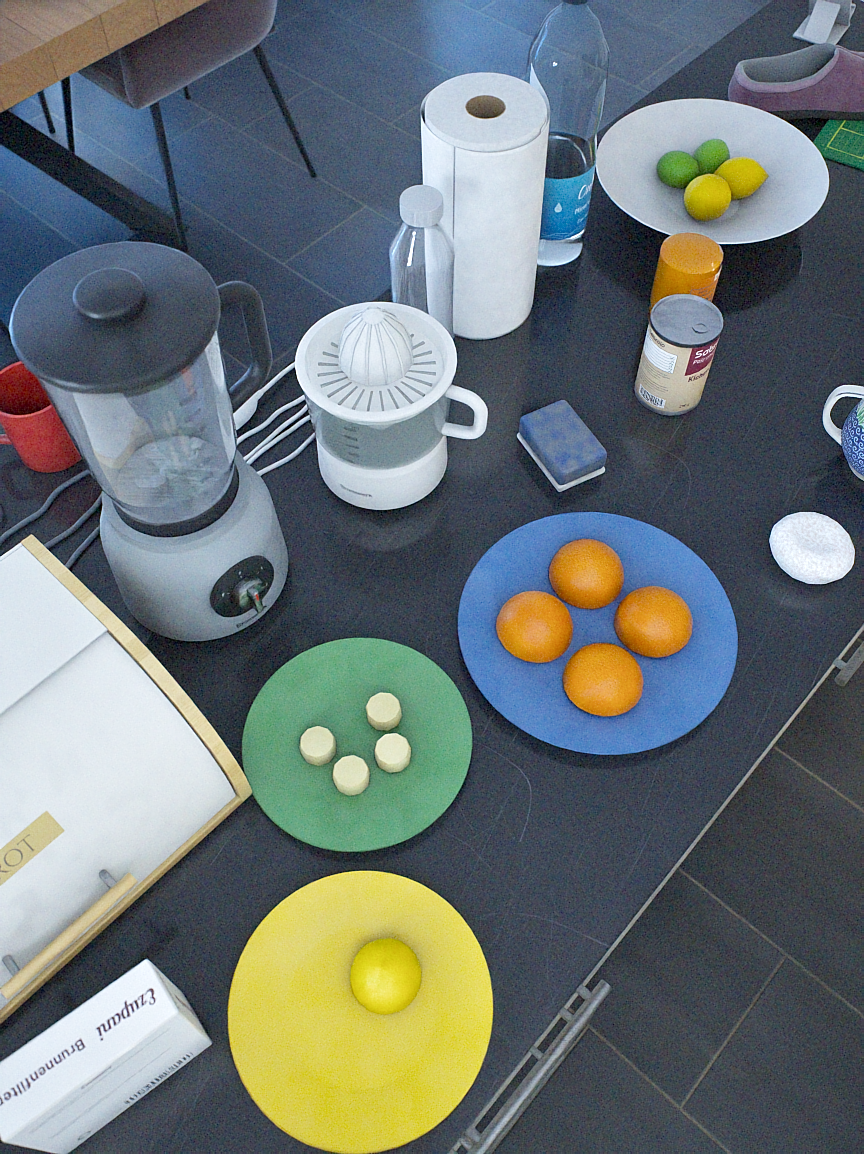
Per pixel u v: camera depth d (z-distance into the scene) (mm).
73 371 719
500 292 1177
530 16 3255
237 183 2818
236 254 2662
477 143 1017
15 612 841
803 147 1346
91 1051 694
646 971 1700
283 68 3112
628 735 941
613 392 1186
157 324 741
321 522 1090
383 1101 785
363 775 910
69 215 2752
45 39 1842
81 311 729
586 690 944
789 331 1236
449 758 933
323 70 3105
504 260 1139
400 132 2935
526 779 933
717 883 1777
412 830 894
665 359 1101
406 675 980
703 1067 1622
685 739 953
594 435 1151
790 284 1280
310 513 1096
